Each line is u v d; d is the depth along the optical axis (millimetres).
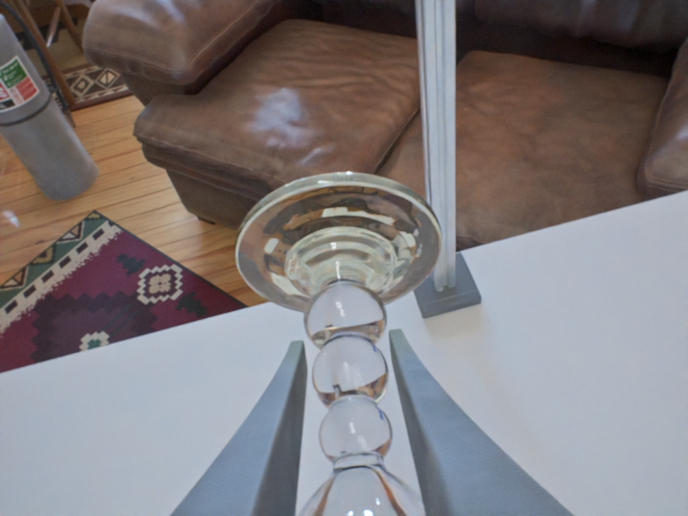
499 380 512
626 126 1204
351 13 1940
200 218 1897
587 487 447
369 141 1328
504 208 1140
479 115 1299
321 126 1359
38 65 2718
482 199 1161
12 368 1638
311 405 523
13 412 564
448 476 76
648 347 511
